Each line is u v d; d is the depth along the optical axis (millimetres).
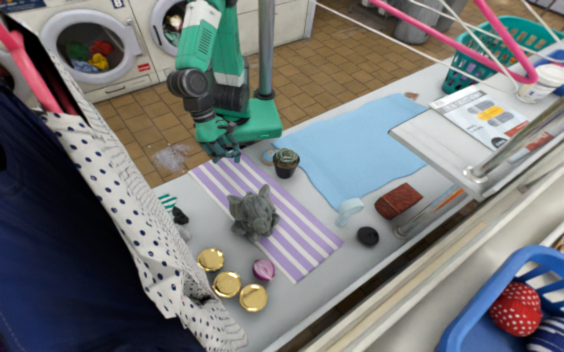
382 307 906
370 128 1382
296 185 1167
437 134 776
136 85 2723
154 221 285
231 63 890
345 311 1703
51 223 262
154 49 2560
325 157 1258
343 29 3699
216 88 989
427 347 475
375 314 892
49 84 312
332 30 3669
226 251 989
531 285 546
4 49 1971
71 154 169
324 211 1103
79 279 241
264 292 855
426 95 1565
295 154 1110
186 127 2521
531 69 344
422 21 3300
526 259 452
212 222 1050
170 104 2685
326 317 1678
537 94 842
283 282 937
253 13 2842
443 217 1037
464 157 732
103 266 317
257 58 3208
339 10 4010
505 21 1578
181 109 2653
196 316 186
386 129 1384
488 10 351
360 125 1391
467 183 682
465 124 799
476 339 481
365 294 1767
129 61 2478
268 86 1158
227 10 744
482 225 1100
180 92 664
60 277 212
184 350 393
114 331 264
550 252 462
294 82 2986
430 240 2006
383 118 1429
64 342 175
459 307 515
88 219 375
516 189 1216
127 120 2533
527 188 1193
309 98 2846
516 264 447
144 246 170
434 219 1108
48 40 2040
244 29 2924
